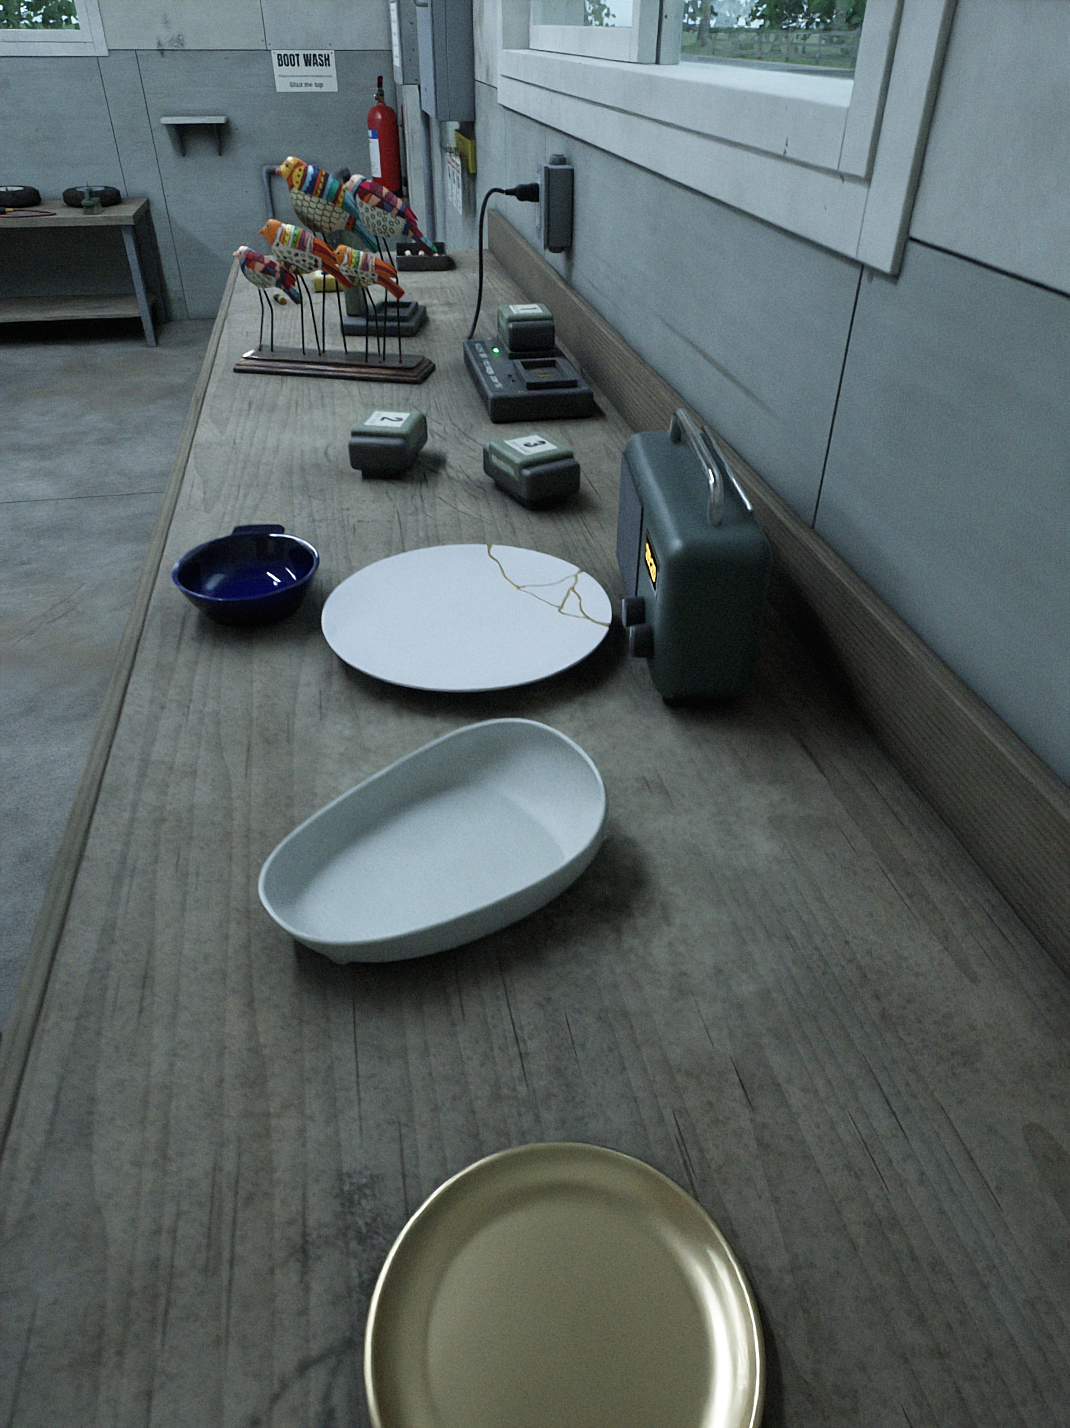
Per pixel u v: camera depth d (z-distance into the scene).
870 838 0.674
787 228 0.851
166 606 0.934
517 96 1.921
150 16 4.481
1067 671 0.575
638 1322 0.421
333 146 4.920
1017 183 0.572
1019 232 0.575
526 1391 0.399
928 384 0.682
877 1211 0.463
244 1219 0.458
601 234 1.460
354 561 1.013
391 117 4.551
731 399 1.035
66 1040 0.537
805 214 0.816
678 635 0.744
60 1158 0.482
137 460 3.586
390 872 0.631
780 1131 0.496
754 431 0.985
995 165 0.589
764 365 0.944
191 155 4.826
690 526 0.726
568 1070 0.524
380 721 0.783
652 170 1.203
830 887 0.636
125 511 3.215
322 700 0.806
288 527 1.080
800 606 0.876
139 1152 0.484
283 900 0.597
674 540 0.715
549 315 1.468
